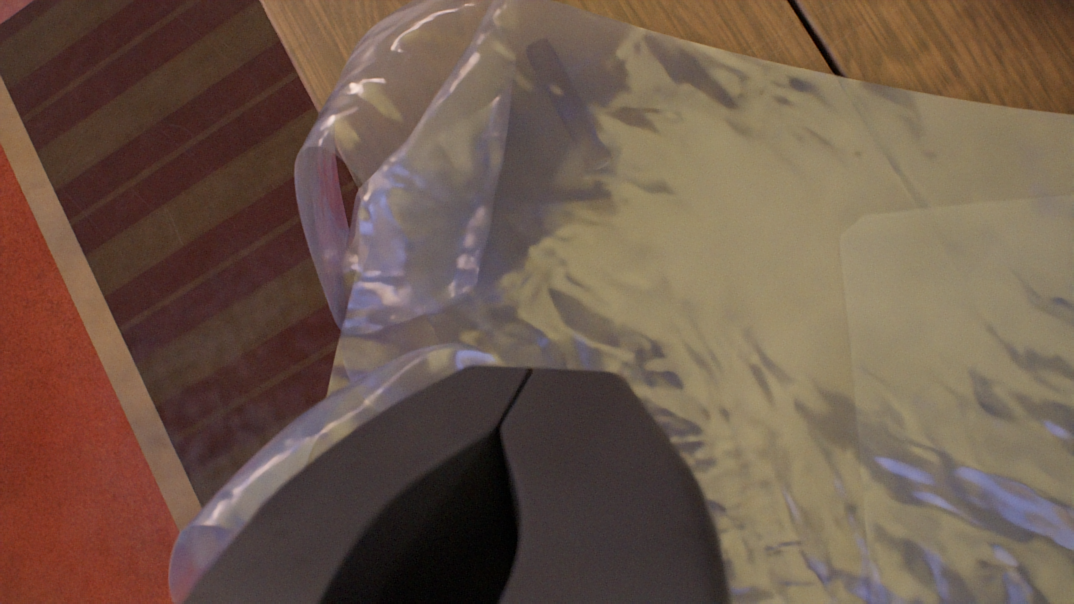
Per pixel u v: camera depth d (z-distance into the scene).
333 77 0.295
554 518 0.098
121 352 1.161
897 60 0.256
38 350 1.192
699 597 0.085
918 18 0.255
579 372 0.140
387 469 0.111
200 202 1.144
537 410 0.126
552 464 0.110
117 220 1.171
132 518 1.150
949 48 0.253
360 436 0.121
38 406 1.188
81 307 1.177
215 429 1.127
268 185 1.124
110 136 1.178
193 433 1.134
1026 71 0.248
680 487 0.103
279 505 0.105
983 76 0.251
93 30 1.190
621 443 0.114
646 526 0.096
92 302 1.174
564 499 0.102
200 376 1.135
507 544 0.133
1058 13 0.247
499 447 0.125
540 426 0.121
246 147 1.133
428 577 0.116
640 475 0.106
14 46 1.218
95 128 1.184
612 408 0.125
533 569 0.091
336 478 0.110
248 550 0.098
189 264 1.144
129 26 1.178
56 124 1.198
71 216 1.187
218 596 0.091
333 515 0.102
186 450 1.135
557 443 0.115
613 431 0.118
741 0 0.267
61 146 1.195
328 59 0.296
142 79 1.171
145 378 1.152
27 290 1.199
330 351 1.096
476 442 0.118
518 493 0.105
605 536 0.095
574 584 0.088
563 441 0.116
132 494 1.151
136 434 1.152
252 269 1.124
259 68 1.133
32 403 1.191
